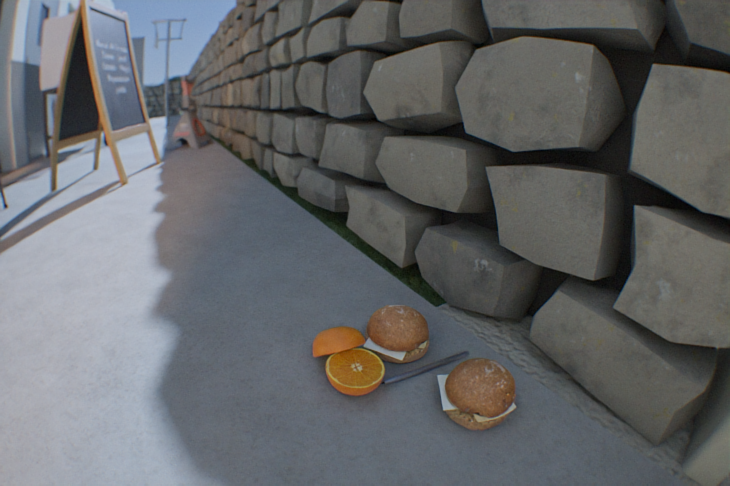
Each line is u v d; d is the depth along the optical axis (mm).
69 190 1143
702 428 204
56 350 343
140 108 1457
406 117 621
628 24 236
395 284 629
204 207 981
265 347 444
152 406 311
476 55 442
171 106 8776
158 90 8363
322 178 949
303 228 863
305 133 996
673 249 249
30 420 217
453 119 572
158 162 1623
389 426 332
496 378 326
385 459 290
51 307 429
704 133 186
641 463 223
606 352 318
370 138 737
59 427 231
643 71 296
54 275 525
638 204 350
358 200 784
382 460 289
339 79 773
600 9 260
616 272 392
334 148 828
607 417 310
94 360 352
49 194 1085
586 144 352
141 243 715
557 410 335
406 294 598
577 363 359
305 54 965
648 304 276
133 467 227
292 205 1034
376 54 714
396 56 601
